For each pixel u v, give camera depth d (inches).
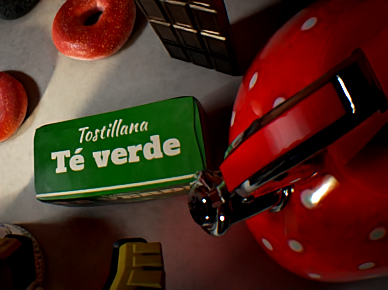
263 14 13.92
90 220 14.14
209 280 11.12
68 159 12.32
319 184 6.39
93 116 12.53
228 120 13.13
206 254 11.58
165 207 13.00
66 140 12.64
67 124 12.88
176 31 12.29
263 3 14.08
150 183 10.73
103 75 16.43
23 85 18.29
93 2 17.27
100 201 12.61
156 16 12.03
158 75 15.20
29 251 6.19
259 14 14.01
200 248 11.78
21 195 16.01
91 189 11.53
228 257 11.16
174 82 14.75
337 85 4.10
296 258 7.39
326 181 6.23
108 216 13.87
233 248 11.21
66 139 12.65
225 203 6.84
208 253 11.56
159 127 11.30
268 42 9.94
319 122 3.77
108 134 12.01
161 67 15.27
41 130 13.27
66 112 16.59
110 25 16.09
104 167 11.63
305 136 3.87
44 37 18.83
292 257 7.52
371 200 5.32
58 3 19.25
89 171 11.81
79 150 12.26
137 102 15.19
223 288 10.74
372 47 3.53
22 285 5.84
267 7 13.94
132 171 11.15
